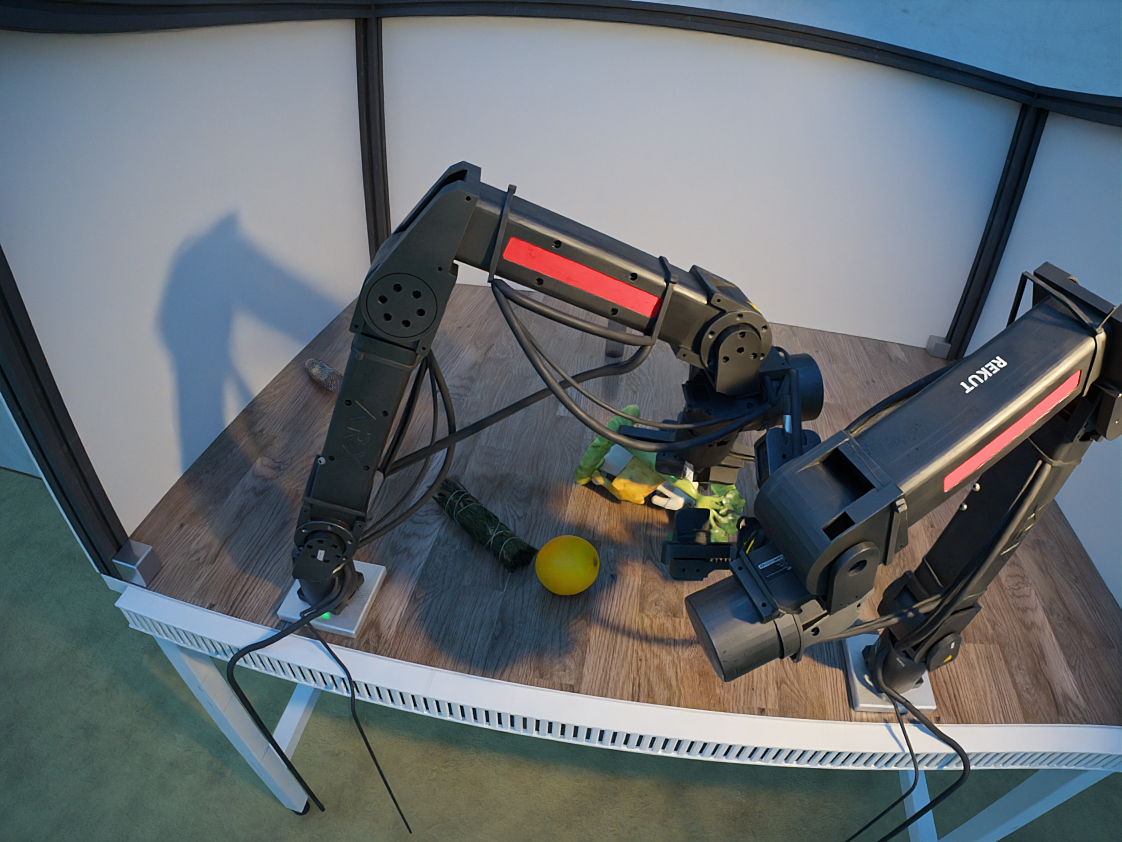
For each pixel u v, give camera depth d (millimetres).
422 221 362
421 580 650
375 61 1019
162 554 635
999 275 1055
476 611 623
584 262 409
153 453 686
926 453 307
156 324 661
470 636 597
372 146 1116
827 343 1201
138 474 660
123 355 611
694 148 1078
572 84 1040
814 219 1118
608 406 432
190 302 721
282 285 943
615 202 1162
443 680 555
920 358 1187
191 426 760
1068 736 500
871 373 1112
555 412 932
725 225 1155
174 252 671
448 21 994
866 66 933
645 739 532
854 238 1125
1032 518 402
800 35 901
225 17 599
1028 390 297
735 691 560
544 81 1043
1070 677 557
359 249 1205
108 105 506
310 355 1027
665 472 612
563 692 554
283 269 937
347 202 1115
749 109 1019
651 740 537
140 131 562
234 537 672
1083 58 876
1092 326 289
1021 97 866
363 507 523
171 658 713
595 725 528
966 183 1015
